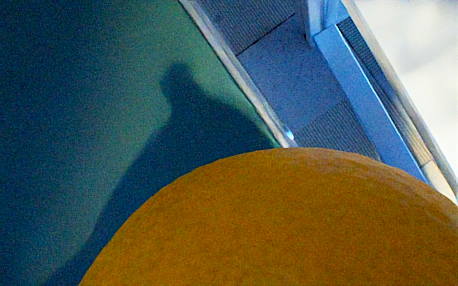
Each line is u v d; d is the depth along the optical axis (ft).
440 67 1.158
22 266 0.727
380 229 0.241
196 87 0.701
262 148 0.693
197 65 0.701
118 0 0.710
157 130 0.707
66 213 0.720
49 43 0.720
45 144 0.722
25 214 0.726
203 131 0.701
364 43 3.260
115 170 0.713
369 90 2.813
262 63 3.323
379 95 3.254
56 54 0.720
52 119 0.721
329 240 0.233
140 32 0.708
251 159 0.288
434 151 1.260
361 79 2.817
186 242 0.242
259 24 3.322
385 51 1.169
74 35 0.717
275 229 0.237
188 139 0.703
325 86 3.286
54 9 0.719
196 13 0.702
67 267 0.721
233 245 0.235
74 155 0.718
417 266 0.233
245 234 0.237
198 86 0.701
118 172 0.713
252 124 0.694
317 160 0.282
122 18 0.710
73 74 0.717
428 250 0.241
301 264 0.225
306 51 3.295
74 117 0.718
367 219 0.245
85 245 0.718
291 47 3.304
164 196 0.285
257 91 0.764
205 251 0.236
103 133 0.714
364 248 0.232
